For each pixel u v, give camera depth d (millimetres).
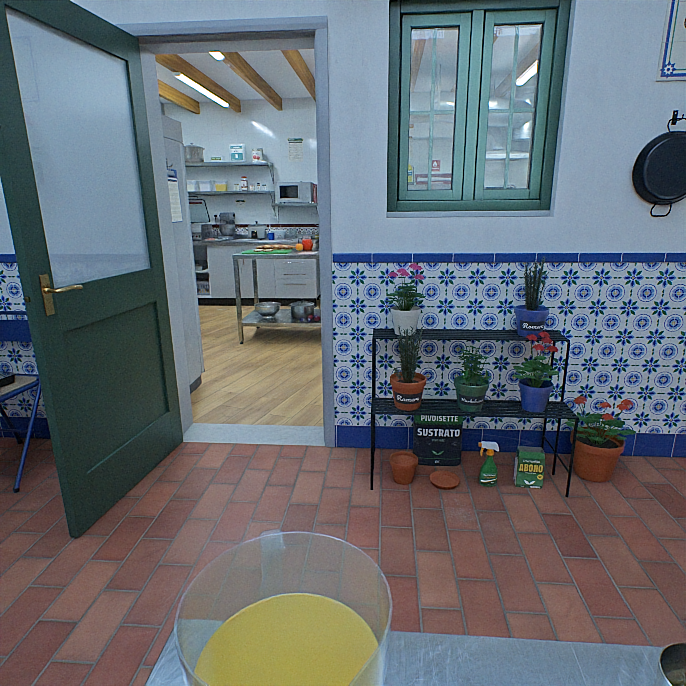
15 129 1614
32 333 1755
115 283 2149
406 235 2394
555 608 1625
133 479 2340
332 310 2522
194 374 3498
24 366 2748
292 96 6370
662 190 2196
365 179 2338
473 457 2604
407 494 2276
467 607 1632
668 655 399
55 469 2524
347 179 2344
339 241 2428
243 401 3388
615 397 2525
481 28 2179
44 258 1755
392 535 1993
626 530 2010
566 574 1774
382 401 2333
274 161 6683
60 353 1849
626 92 2151
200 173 6805
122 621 1590
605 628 1546
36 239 1717
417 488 2323
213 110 6566
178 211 3150
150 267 2427
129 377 2299
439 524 2059
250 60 4792
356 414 2667
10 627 1571
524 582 1738
